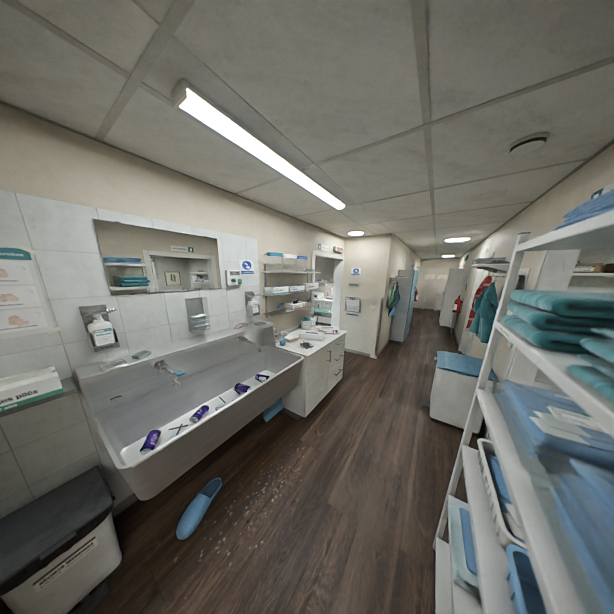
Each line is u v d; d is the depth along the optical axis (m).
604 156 0.844
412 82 0.556
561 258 1.112
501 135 0.767
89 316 0.863
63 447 0.862
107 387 0.911
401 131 0.748
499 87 0.570
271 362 1.708
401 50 0.477
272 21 0.424
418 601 0.798
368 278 2.896
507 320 0.552
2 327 0.692
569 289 1.624
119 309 0.946
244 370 1.563
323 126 0.725
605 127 0.722
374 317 2.961
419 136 0.775
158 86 0.573
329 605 0.788
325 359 1.867
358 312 3.084
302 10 0.406
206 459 1.400
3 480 0.745
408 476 1.291
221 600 0.798
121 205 0.901
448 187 1.230
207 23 0.428
